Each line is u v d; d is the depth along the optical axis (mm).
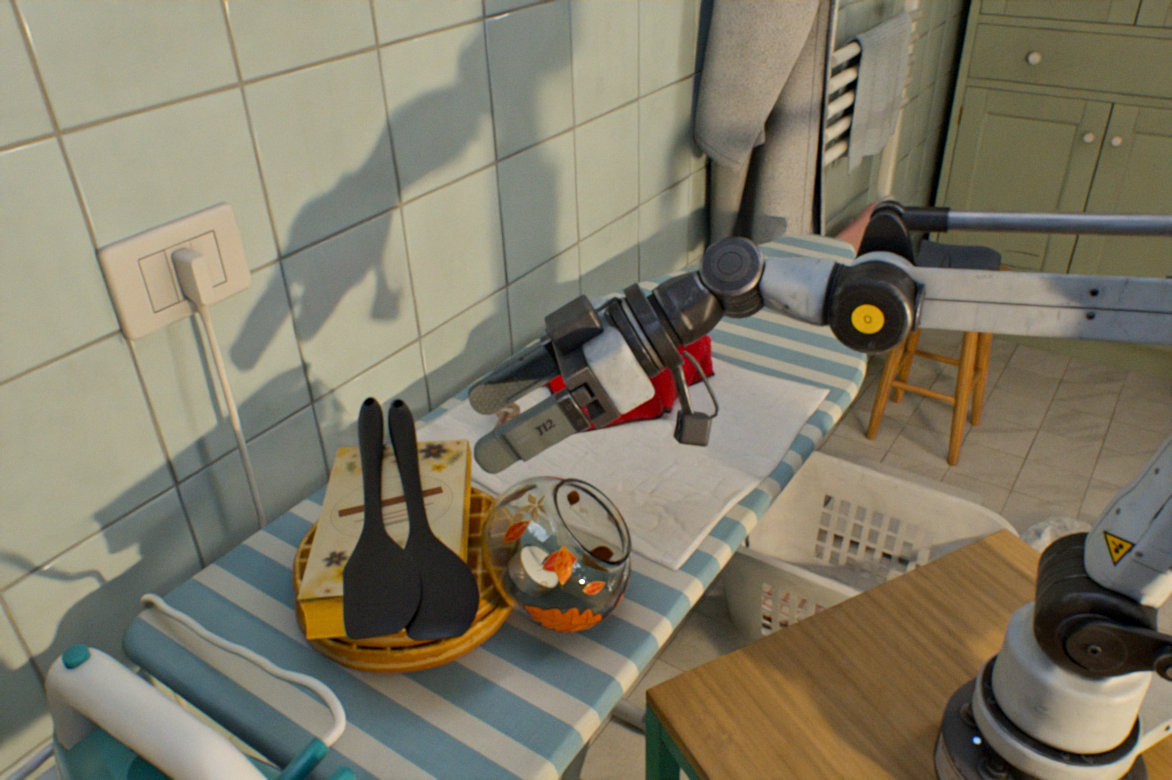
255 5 729
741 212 1512
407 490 704
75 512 722
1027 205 2573
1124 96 2315
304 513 818
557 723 622
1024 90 2436
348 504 705
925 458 2315
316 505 828
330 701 527
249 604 725
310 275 853
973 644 918
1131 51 2265
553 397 643
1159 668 613
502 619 695
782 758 814
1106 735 681
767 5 1241
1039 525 2028
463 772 592
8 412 657
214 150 735
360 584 624
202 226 735
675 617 708
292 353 861
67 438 699
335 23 798
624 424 923
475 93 971
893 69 1794
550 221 1151
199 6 691
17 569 695
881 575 1969
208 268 751
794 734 834
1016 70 2427
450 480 728
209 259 750
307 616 631
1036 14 2343
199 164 727
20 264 635
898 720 844
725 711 858
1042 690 681
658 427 917
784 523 1968
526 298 1155
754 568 1679
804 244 1291
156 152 695
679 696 873
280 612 717
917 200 2659
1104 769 687
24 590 705
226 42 718
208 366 787
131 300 702
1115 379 2605
